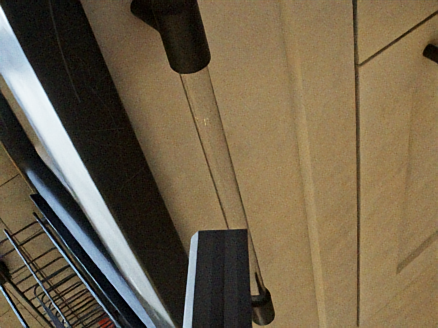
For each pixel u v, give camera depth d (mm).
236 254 153
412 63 466
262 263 513
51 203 852
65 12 232
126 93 307
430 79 515
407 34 439
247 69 364
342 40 394
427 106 540
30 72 246
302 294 602
